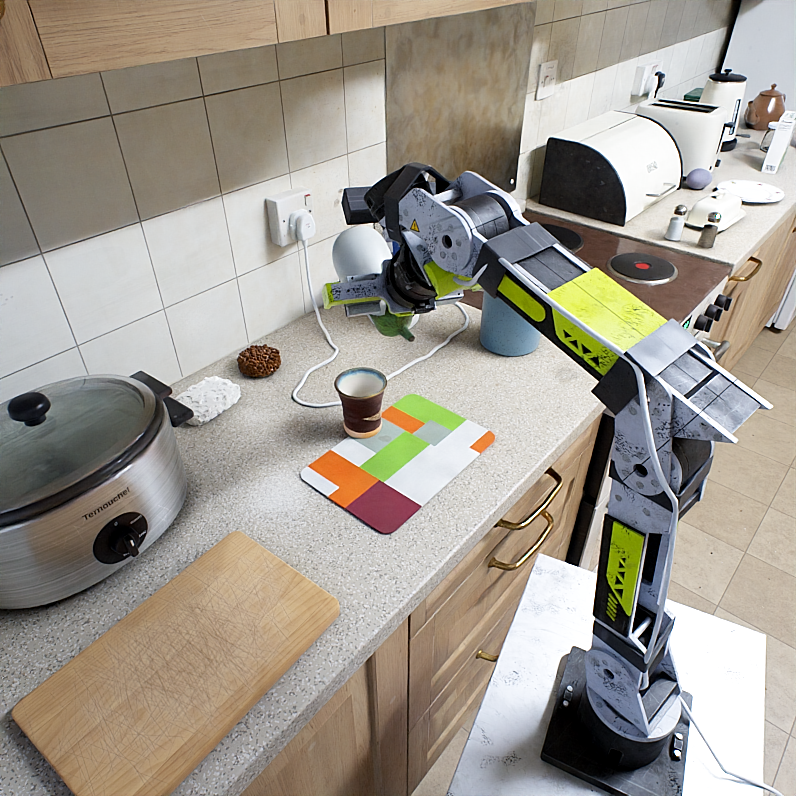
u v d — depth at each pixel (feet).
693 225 5.394
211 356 3.809
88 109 2.735
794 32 7.804
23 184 2.658
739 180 6.235
